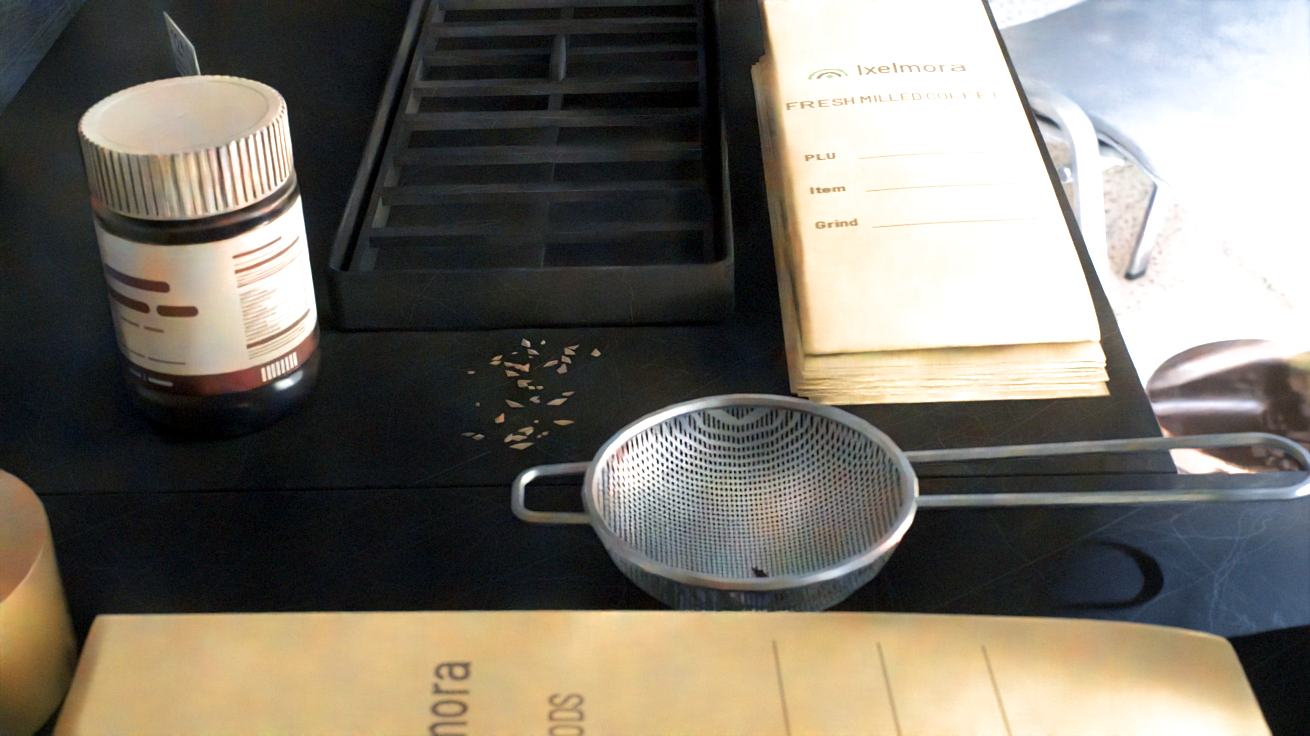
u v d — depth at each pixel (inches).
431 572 24.14
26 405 27.83
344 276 28.77
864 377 27.34
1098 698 19.21
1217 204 74.25
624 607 23.43
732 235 29.57
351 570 24.22
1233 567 23.81
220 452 26.63
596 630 19.62
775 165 32.88
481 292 28.91
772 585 21.38
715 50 36.13
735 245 31.58
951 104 32.18
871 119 31.84
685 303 29.00
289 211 25.81
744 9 40.93
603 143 34.91
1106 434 26.45
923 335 27.17
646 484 24.44
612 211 32.51
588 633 19.57
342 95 37.45
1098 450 23.59
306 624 19.58
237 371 26.06
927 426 26.74
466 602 23.60
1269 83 79.75
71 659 22.50
